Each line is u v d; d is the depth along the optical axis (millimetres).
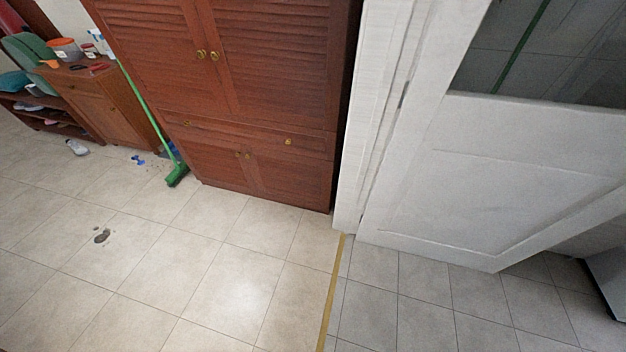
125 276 1294
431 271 1309
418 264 1337
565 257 1357
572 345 1075
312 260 1354
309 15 664
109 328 1126
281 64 814
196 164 1521
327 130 971
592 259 1262
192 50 867
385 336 1101
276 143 1134
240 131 1136
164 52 913
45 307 1189
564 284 1259
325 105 879
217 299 1213
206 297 1219
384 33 577
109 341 1090
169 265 1336
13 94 1856
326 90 829
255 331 1116
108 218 1555
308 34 704
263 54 795
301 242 1432
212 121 1143
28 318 1155
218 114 1087
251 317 1156
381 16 552
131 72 1039
